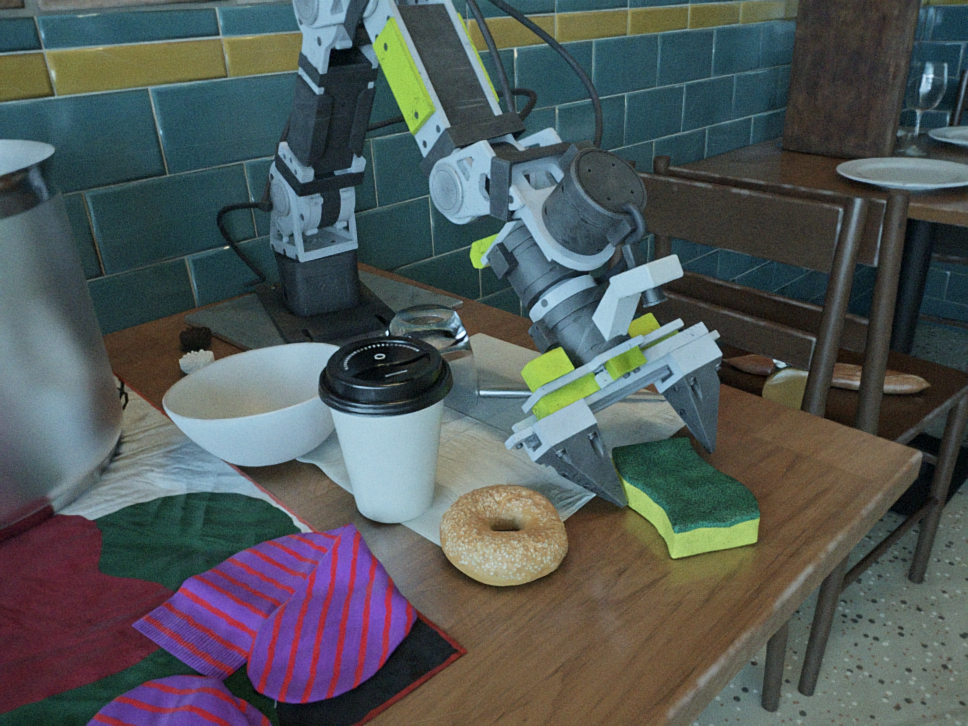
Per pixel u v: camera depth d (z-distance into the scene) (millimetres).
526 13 1245
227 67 941
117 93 863
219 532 559
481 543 494
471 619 470
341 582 495
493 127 619
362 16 628
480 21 644
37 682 439
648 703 409
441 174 608
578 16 1328
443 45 627
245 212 1010
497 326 890
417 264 1242
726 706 1291
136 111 881
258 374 711
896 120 1547
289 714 411
